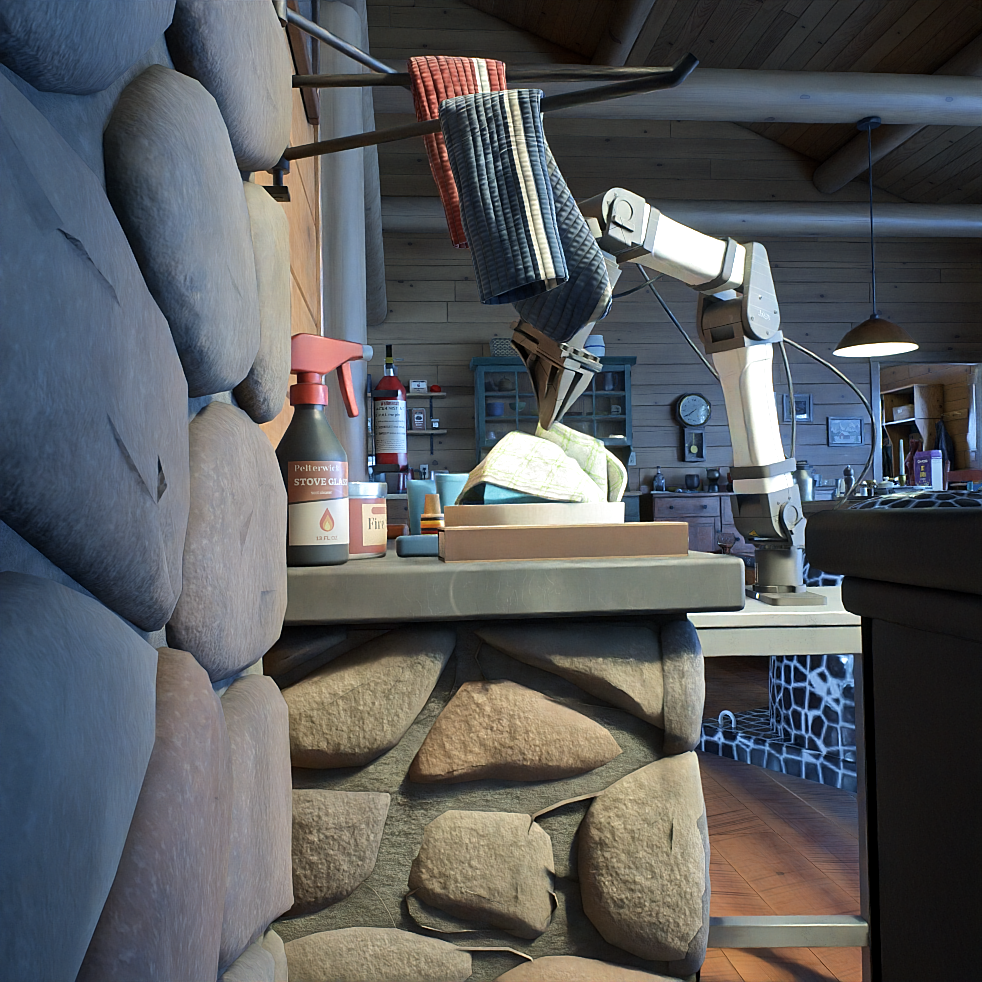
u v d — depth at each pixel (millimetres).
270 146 677
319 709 822
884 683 297
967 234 7361
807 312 8515
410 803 846
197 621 475
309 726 822
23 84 298
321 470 833
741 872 1947
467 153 758
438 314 8179
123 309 334
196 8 479
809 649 1105
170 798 360
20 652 233
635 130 8391
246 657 579
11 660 228
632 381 8339
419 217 6859
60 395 268
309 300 1589
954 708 259
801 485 5296
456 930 848
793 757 2631
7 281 233
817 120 5095
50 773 227
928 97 5035
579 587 830
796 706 2667
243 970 617
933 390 10395
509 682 855
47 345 258
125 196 383
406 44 8203
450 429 8167
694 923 854
